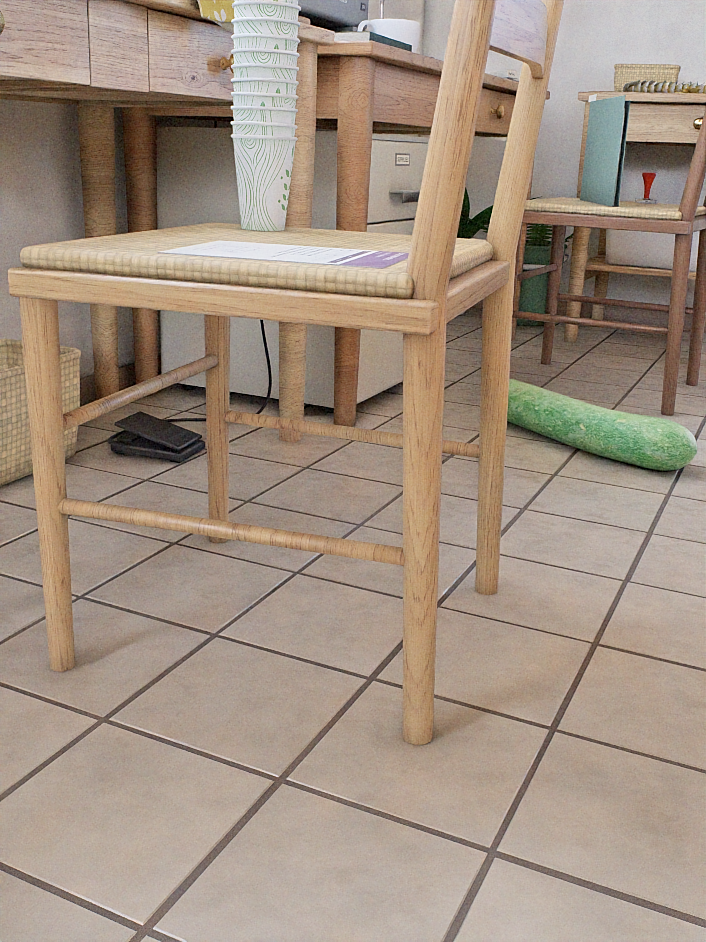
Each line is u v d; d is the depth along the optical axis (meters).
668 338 2.143
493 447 1.196
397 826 0.820
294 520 1.488
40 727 0.938
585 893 0.751
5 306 1.851
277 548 1.381
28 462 1.614
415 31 2.028
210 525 0.936
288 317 0.825
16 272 0.900
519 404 1.992
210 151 2.024
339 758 0.909
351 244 1.035
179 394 2.209
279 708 0.987
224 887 0.744
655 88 2.788
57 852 0.774
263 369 2.114
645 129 2.765
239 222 2.040
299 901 0.733
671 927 0.720
